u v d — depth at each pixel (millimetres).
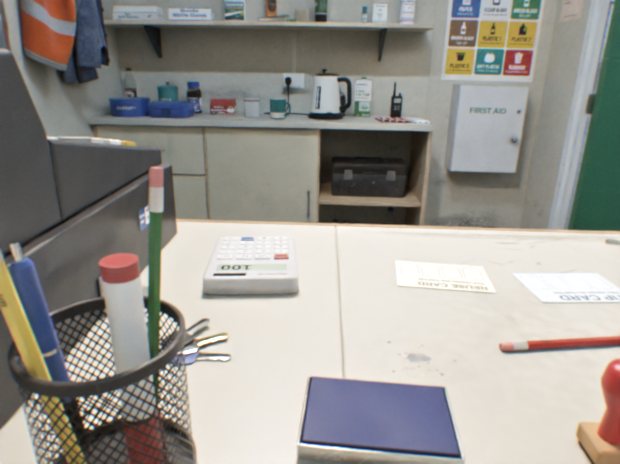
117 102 2246
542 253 598
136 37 2489
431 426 286
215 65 2522
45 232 356
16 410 306
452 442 274
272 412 313
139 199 507
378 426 286
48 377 204
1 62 296
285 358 372
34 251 323
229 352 379
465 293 486
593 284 509
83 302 256
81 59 1904
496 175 2664
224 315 435
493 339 403
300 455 274
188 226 675
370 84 2398
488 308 456
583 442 280
